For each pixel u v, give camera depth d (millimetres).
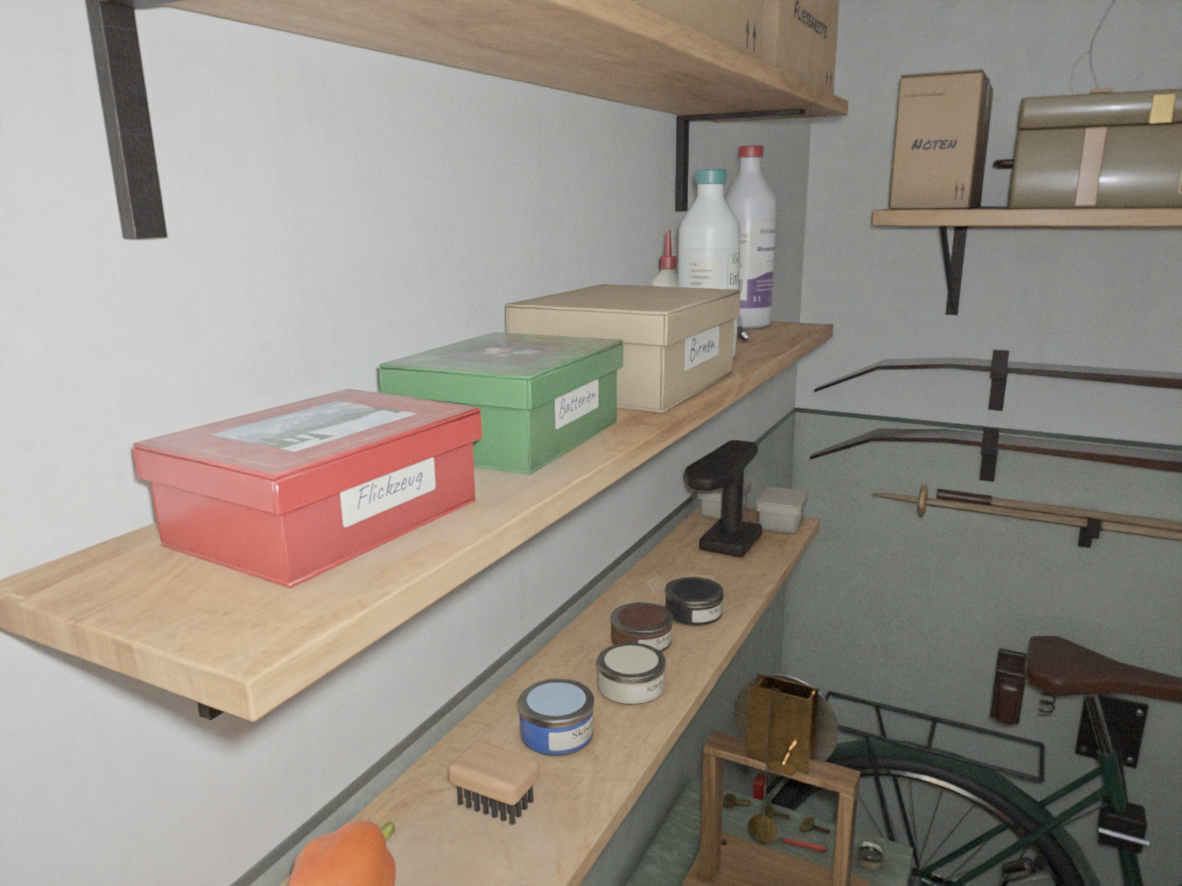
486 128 803
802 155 1829
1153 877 1929
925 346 1869
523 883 657
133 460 521
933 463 1923
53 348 470
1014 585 1908
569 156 947
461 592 858
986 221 1366
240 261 573
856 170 1844
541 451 617
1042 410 1794
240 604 416
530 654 1000
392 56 680
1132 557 1784
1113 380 1633
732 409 1596
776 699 1174
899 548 2008
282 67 585
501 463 613
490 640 918
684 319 781
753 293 1242
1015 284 1758
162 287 524
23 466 463
